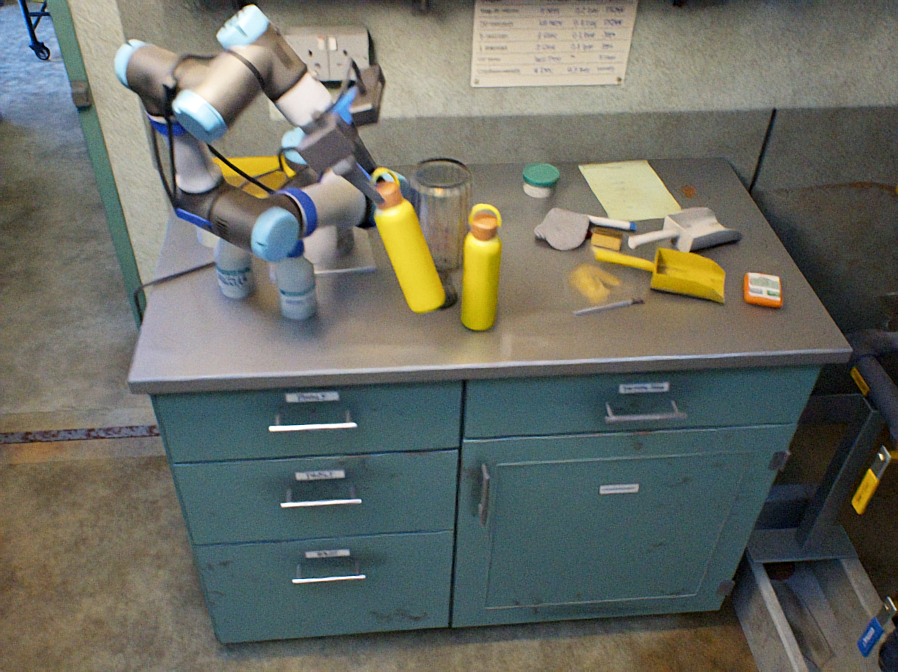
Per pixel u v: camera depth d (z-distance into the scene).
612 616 1.878
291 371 1.308
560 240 1.565
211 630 1.920
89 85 1.615
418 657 1.884
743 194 1.721
